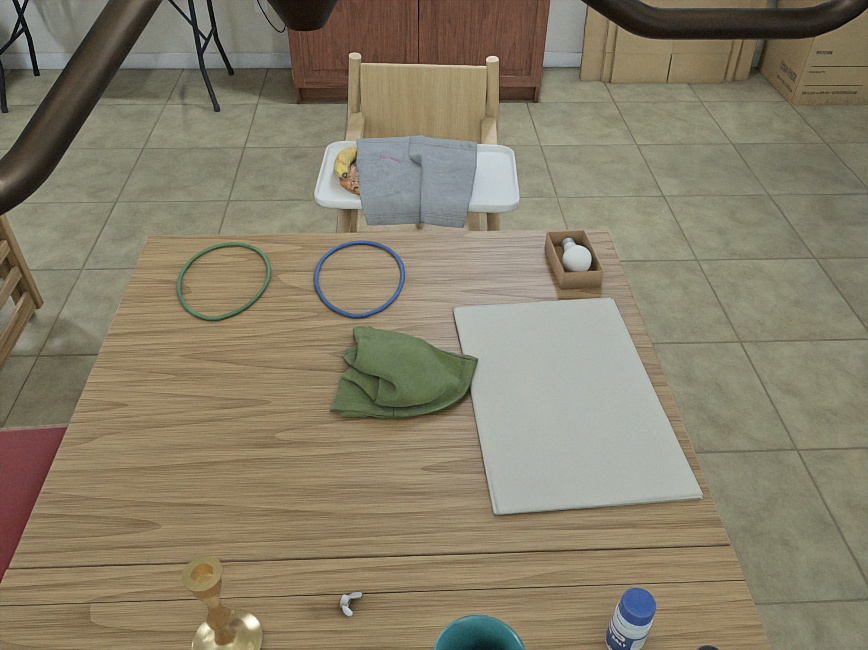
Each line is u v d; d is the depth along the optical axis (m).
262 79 3.924
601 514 1.039
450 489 1.067
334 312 1.355
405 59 3.567
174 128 3.494
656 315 2.530
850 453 2.093
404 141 1.829
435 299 1.388
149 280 1.417
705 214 3.009
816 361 2.373
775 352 2.401
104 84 0.213
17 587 0.944
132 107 3.652
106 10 0.213
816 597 1.764
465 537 1.008
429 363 1.229
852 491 1.995
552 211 3.008
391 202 1.623
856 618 1.726
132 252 2.753
